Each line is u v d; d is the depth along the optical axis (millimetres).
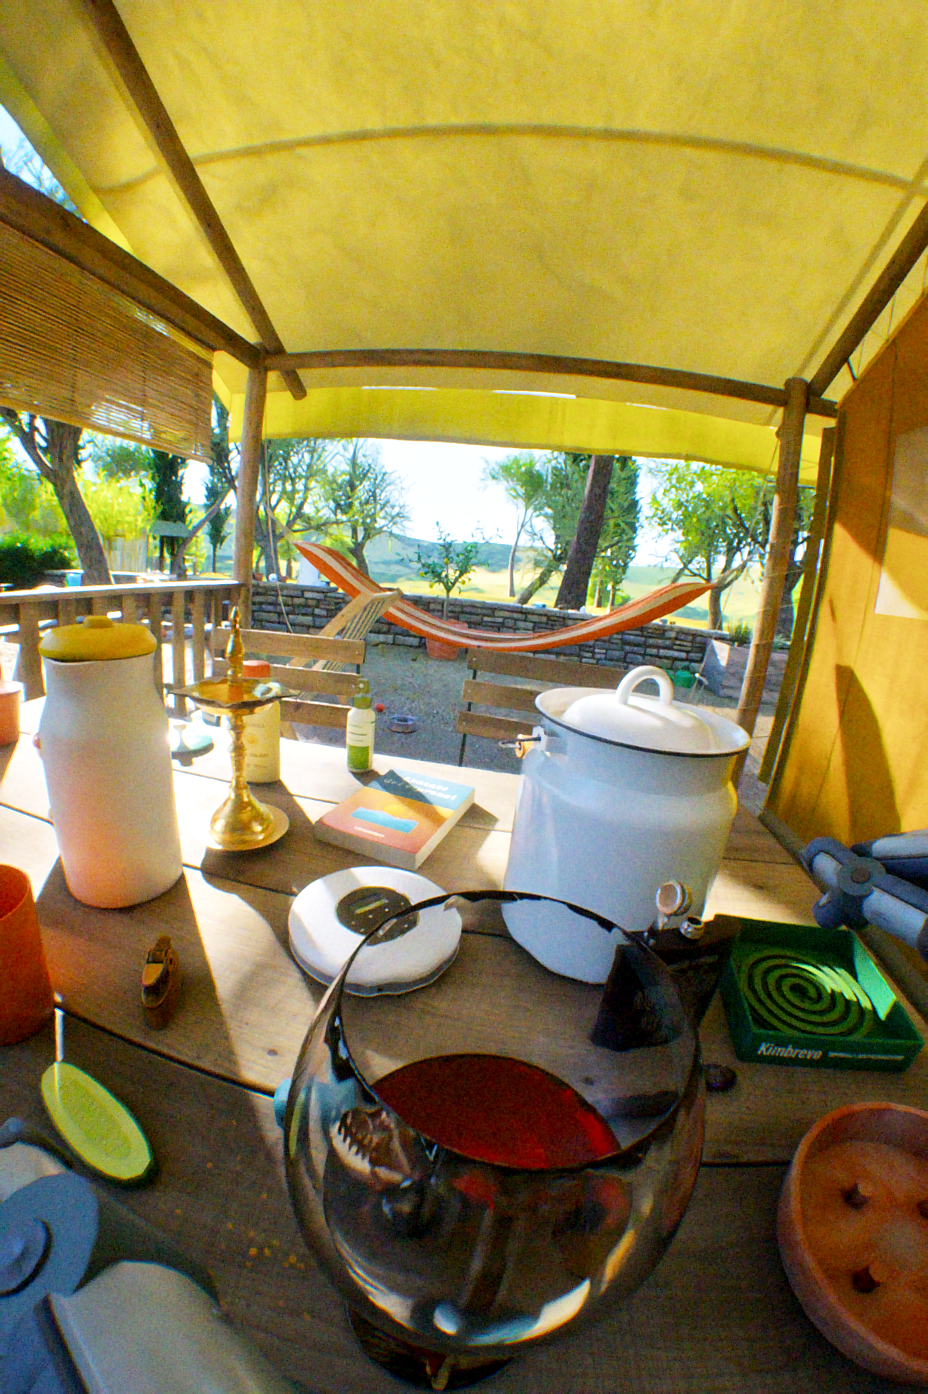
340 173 1369
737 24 699
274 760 647
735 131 1010
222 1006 297
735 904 466
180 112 1095
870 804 1521
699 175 1190
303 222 1589
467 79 1002
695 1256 161
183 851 469
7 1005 218
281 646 1257
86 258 1132
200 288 1925
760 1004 322
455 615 6506
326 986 332
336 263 1799
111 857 354
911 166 912
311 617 6818
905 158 896
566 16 779
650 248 1528
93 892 356
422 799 610
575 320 1976
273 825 512
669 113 1008
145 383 1573
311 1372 109
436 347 2264
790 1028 297
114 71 909
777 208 1226
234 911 396
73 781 331
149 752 368
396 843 503
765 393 1980
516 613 6397
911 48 584
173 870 409
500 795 694
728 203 1264
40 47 739
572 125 1109
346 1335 126
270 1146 209
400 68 979
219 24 812
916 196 996
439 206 1489
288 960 352
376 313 2081
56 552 7562
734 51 775
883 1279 120
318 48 913
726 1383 102
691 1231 174
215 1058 257
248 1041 274
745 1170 203
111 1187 166
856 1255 141
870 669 1616
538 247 1624
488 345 2209
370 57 945
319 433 2721
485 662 1305
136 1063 239
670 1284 149
